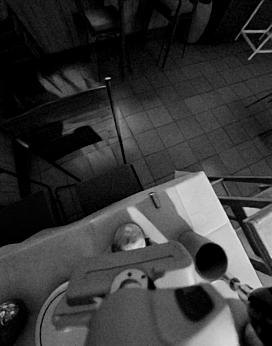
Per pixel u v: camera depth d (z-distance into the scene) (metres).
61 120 0.289
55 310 0.103
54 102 0.246
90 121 0.327
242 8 1.195
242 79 1.348
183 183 0.261
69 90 1.266
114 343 0.051
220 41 1.534
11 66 1.122
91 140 0.399
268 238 0.246
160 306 0.069
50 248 0.226
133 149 1.091
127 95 1.250
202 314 0.062
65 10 1.005
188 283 0.108
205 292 0.075
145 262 0.143
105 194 0.539
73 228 0.238
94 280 0.123
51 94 1.252
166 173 1.039
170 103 1.228
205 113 1.206
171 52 1.445
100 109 0.300
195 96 1.260
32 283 0.209
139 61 1.391
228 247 0.228
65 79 1.308
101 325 0.063
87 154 1.077
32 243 0.234
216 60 1.426
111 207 0.313
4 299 0.201
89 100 0.269
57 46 1.228
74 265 0.219
